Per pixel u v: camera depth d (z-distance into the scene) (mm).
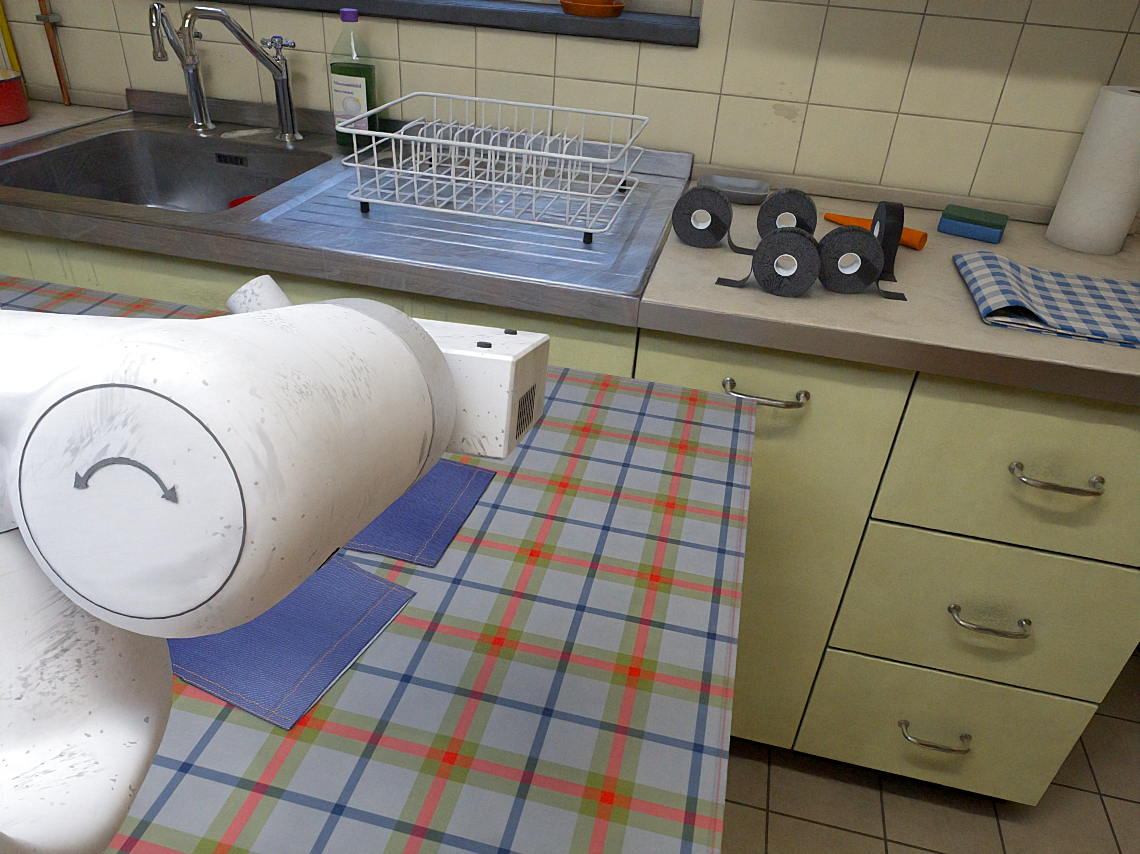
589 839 489
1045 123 1318
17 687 199
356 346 234
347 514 206
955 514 1086
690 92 1421
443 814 497
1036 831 1409
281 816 490
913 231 1223
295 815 491
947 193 1404
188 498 173
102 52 1642
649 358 1074
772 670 1312
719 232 1160
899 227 1115
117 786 194
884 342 963
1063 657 1165
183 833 477
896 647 1227
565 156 1104
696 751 546
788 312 999
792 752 1512
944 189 1405
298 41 1537
